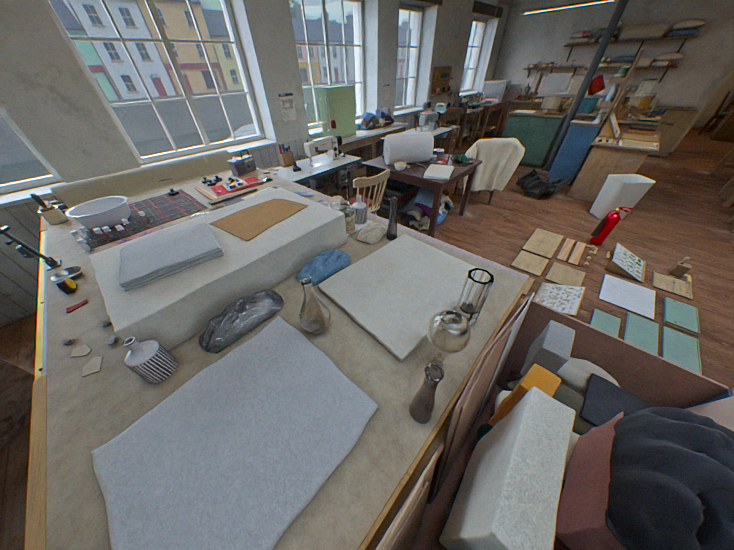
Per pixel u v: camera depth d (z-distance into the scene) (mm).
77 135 1984
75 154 2019
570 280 2286
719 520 396
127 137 2372
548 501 382
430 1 3999
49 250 1440
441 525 1074
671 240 2746
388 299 1001
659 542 426
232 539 510
